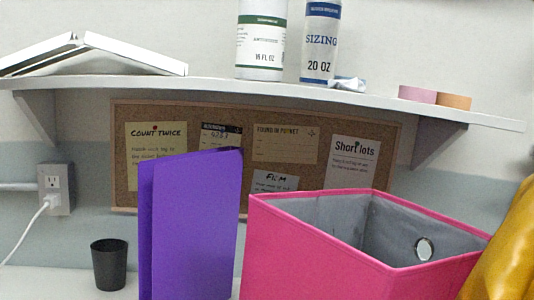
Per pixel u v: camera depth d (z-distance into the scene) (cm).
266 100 86.1
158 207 66.5
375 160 89.6
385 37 78.2
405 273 42.7
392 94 83.7
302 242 53.7
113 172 93.2
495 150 87.3
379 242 74.7
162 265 72.1
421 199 94.2
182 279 78.1
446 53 78.6
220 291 90.5
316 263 52.1
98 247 95.7
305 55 71.4
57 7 77.9
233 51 81.6
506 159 88.1
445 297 49.8
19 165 94.1
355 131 87.1
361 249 78.9
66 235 101.9
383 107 65.5
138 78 65.3
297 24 78.3
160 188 65.4
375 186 92.5
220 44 81.1
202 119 87.6
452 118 65.4
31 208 98.9
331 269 49.8
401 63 80.4
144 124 88.3
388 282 42.8
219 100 86.5
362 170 90.9
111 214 99.2
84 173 94.8
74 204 97.3
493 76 79.9
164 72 84.1
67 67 83.8
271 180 93.0
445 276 47.4
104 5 77.8
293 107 86.4
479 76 80.1
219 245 84.3
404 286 43.7
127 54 64.6
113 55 82.6
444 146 76.7
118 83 65.7
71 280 98.7
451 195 93.2
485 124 65.3
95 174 94.8
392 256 72.7
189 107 86.5
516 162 88.2
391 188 93.4
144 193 67.5
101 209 98.7
